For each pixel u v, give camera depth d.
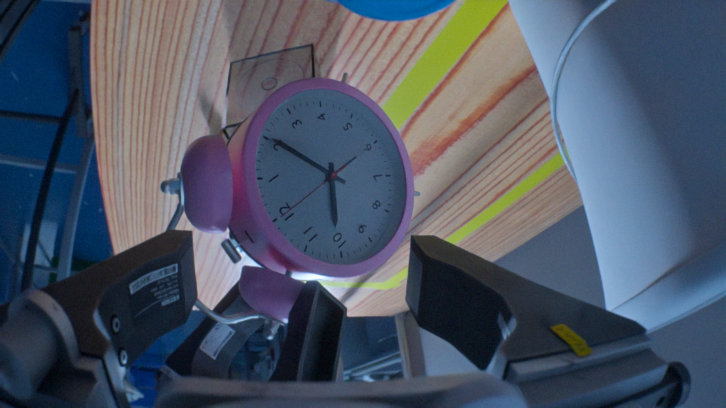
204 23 0.294
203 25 0.295
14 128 1.188
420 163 0.523
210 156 0.190
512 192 0.629
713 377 0.406
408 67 0.376
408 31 0.338
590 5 0.171
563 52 0.189
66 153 1.415
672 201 0.125
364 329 3.020
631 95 0.148
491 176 0.576
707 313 0.448
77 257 2.292
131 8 0.260
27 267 0.714
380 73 0.379
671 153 0.126
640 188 0.145
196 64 0.329
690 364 0.454
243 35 0.314
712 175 0.106
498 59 0.378
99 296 0.080
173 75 0.333
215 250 0.662
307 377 0.183
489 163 0.545
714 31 0.105
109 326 0.083
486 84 0.409
